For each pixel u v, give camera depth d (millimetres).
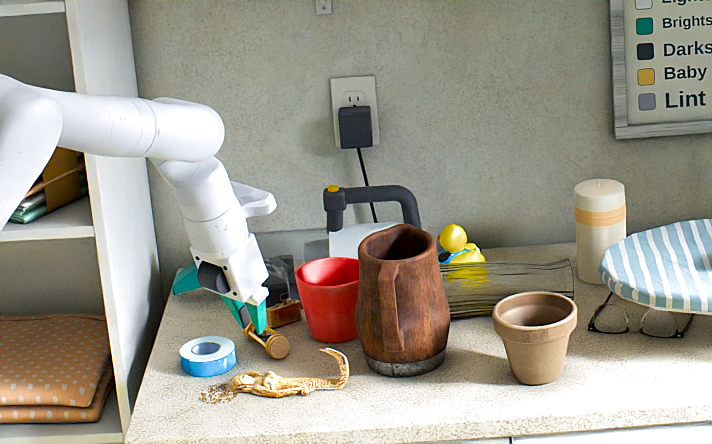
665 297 2325
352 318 2474
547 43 2724
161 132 2014
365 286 2358
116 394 2572
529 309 2381
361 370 2397
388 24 2704
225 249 2169
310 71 2717
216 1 2682
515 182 2780
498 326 2304
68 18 2295
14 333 2639
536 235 2805
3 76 1825
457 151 2762
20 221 2391
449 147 2760
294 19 2695
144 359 2585
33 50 2668
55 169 2422
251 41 2701
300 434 2239
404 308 2340
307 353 2456
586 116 2757
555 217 2799
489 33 2715
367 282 2352
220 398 2335
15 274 2761
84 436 2454
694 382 2309
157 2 2678
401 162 2763
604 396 2286
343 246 2604
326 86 2725
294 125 2739
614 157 2777
